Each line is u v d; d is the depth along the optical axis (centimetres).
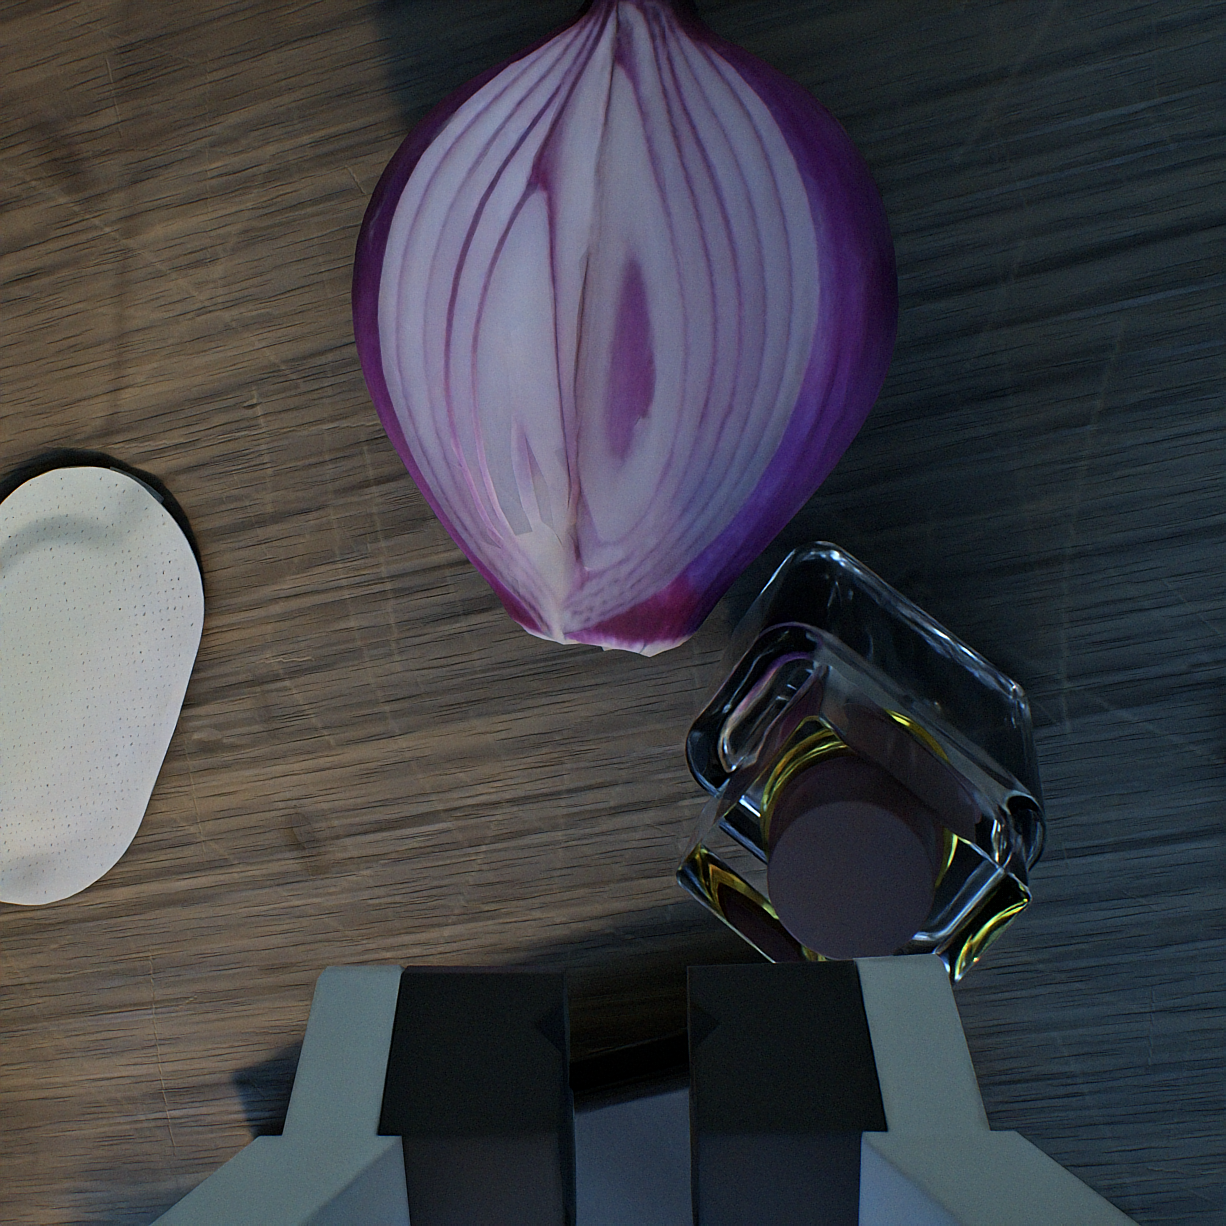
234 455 30.9
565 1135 10.3
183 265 30.4
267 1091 33.7
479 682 30.5
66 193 30.7
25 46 30.3
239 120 29.5
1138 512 26.8
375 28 28.5
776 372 22.4
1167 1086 28.6
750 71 22.7
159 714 32.3
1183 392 26.2
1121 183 25.8
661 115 23.4
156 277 30.6
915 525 27.8
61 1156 35.4
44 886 33.8
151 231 30.4
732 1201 9.6
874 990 10.3
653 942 30.7
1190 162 25.5
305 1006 33.0
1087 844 28.1
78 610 32.1
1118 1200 29.3
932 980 10.3
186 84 29.7
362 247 23.8
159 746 32.4
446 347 23.8
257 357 30.4
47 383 31.7
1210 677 27.0
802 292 22.0
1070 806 28.1
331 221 29.5
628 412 24.1
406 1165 9.8
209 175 29.9
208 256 30.2
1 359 31.8
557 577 25.2
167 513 31.2
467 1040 10.3
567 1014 11.1
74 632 32.3
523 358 24.3
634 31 23.6
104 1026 34.4
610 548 24.6
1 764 33.4
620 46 23.7
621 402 24.2
